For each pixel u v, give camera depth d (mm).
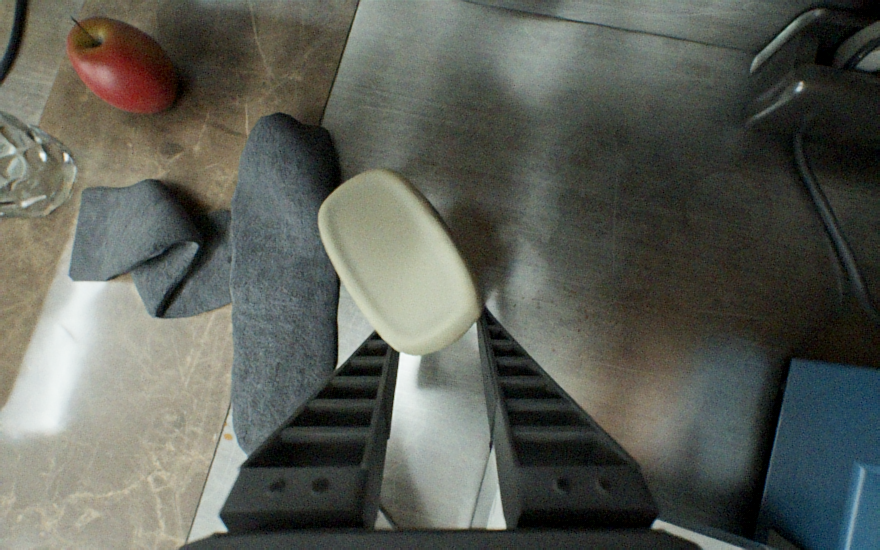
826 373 203
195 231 248
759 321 239
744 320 240
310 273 262
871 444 173
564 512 96
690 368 240
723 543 174
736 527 228
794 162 247
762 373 236
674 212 251
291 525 99
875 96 203
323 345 258
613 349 246
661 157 255
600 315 249
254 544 84
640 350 244
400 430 254
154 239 232
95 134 301
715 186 250
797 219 243
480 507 220
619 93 263
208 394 269
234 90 292
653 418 239
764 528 214
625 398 242
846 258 233
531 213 260
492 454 231
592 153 261
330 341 259
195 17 303
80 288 288
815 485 192
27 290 293
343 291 268
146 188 266
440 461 250
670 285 246
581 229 256
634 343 245
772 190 246
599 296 250
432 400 254
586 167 260
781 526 204
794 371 223
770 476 219
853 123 220
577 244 255
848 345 232
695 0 232
